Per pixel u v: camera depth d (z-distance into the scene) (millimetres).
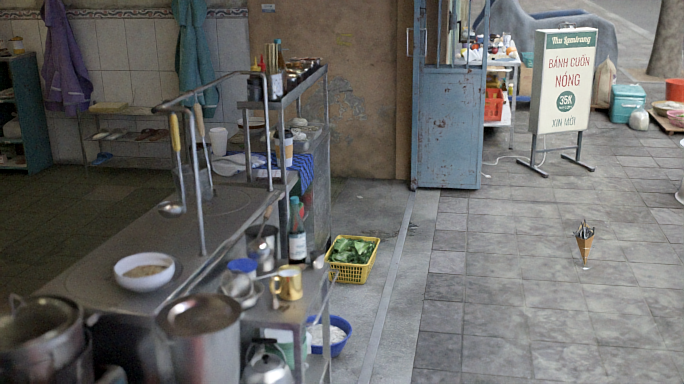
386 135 5064
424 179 4878
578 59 5040
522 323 3187
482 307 3336
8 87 5502
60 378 1680
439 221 4375
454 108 4661
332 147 5178
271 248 2350
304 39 4936
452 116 4682
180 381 1853
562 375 2795
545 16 9227
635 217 4369
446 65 4711
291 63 3272
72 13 5212
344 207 4634
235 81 5149
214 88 5083
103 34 5225
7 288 3599
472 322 3206
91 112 5197
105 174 5405
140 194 4952
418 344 3039
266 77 2748
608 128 6462
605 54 8407
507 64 5591
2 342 1614
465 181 4828
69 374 1703
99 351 1975
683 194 4601
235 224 2473
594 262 3773
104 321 1930
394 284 3577
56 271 3785
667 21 8619
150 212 2599
